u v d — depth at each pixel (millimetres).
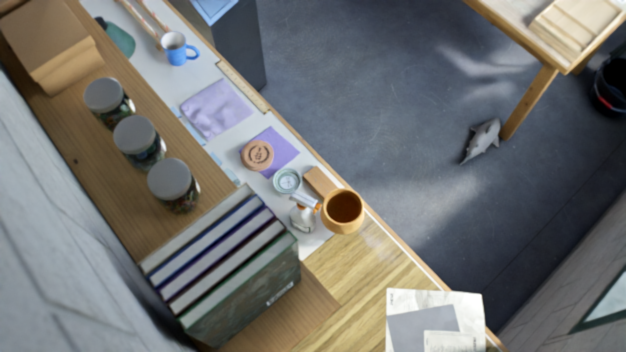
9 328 229
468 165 2627
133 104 1034
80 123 1014
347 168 2612
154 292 849
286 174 1609
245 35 2346
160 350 538
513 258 2407
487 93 2829
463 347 1386
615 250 1649
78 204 745
